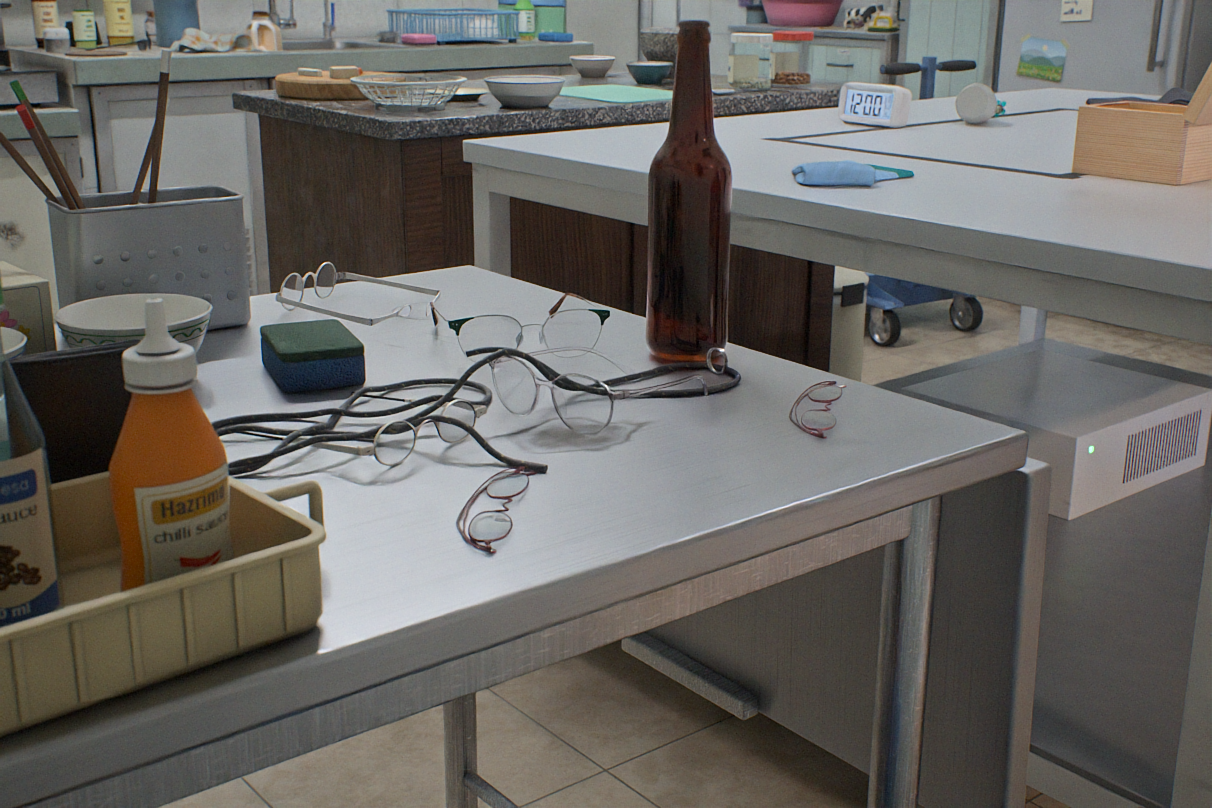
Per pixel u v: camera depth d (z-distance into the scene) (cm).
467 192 239.9
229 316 125.8
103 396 79.6
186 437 65.4
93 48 387.2
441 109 241.1
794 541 86.9
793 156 205.2
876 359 399.0
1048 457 222.9
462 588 74.4
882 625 104.3
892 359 399.1
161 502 65.0
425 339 123.1
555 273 255.7
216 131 376.0
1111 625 187.4
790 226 172.4
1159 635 184.8
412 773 194.6
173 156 370.5
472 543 79.3
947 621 110.8
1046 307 146.9
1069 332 429.5
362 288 142.0
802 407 105.1
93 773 61.3
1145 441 231.9
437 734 204.4
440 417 94.4
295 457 93.8
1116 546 212.7
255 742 70.7
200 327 107.8
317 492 76.2
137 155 364.6
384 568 76.8
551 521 83.4
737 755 199.6
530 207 248.8
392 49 399.5
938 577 110.5
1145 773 153.4
